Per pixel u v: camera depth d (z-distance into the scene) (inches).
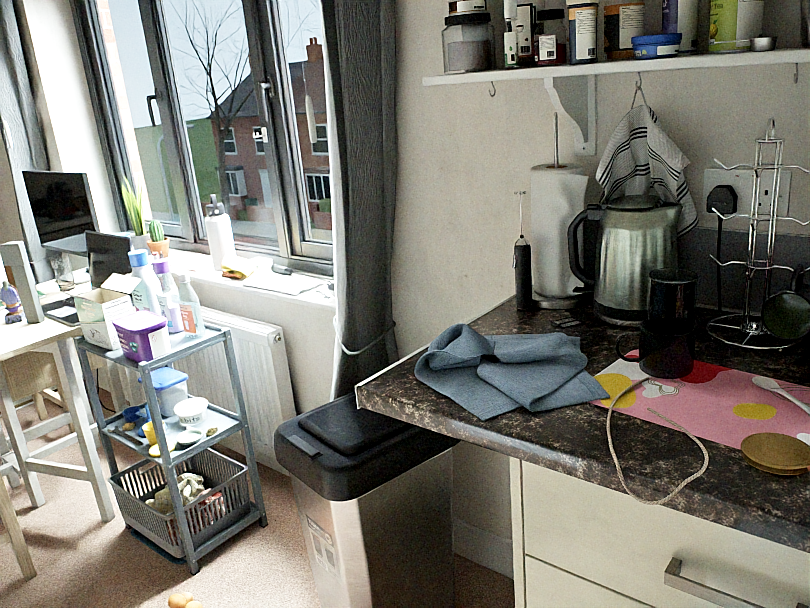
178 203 112.97
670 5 44.13
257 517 87.84
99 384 136.73
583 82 52.03
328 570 65.02
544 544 39.45
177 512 78.09
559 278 54.26
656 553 34.56
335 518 59.81
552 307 54.80
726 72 46.49
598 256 50.66
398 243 71.75
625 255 48.28
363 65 60.67
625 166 49.64
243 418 83.54
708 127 48.41
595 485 35.72
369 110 62.53
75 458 110.40
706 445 34.49
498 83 58.21
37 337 79.66
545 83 48.77
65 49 115.17
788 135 45.25
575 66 45.34
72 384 86.07
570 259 52.72
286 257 97.62
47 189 100.21
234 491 90.53
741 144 47.35
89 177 121.91
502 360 45.38
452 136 63.03
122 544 87.99
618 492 34.91
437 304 70.91
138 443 81.22
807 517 28.53
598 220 50.61
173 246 117.01
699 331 48.15
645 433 36.15
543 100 56.03
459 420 39.66
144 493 91.40
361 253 66.73
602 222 49.61
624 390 40.44
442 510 66.69
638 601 36.42
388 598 64.68
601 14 50.74
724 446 34.24
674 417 37.31
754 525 29.75
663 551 34.24
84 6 112.99
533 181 53.38
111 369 111.25
